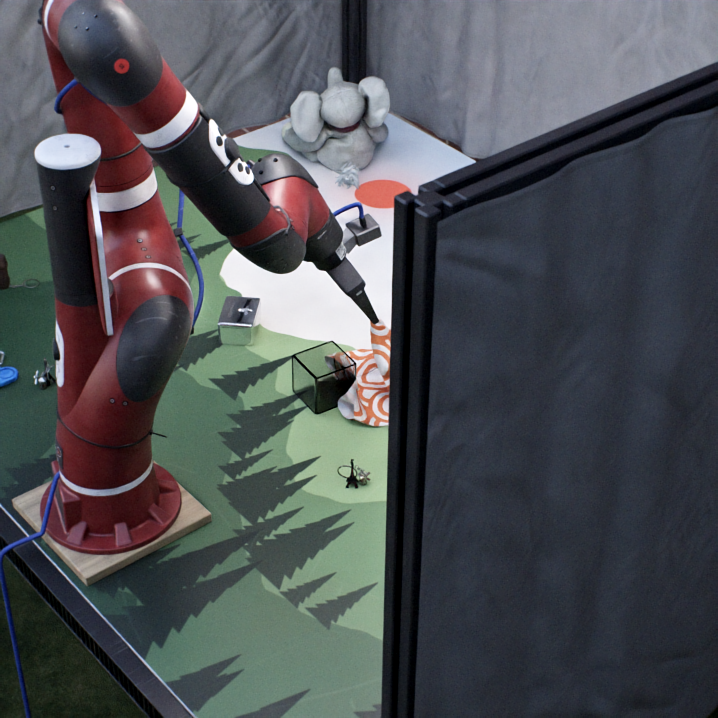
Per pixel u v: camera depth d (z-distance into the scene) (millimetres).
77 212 1869
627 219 1255
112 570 2119
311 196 2165
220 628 2039
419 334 1175
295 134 3077
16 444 2355
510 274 1183
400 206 1130
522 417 1294
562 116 2881
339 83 2983
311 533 2194
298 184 2135
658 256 1325
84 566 2110
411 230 1143
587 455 1400
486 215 1133
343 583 2111
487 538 1350
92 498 2115
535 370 1274
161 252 2090
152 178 2103
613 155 1202
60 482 2148
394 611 1385
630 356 1382
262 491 2269
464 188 1142
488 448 1282
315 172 3077
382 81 2977
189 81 3062
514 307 1207
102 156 2034
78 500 2122
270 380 2497
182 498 2229
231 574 2124
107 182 2057
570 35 2782
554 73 2851
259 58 3152
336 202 2978
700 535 1650
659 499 1532
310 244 2213
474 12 2957
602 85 2761
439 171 3085
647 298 1350
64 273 1925
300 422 2406
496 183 1148
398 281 1170
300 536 2189
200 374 2509
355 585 2108
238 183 1959
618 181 1222
